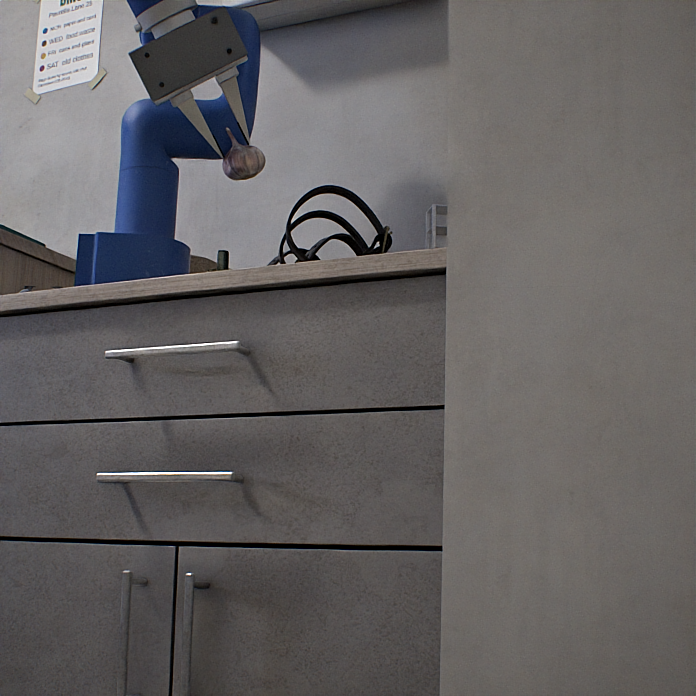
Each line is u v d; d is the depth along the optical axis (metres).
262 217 1.776
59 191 1.971
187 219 1.838
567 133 0.829
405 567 1.168
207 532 1.277
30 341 1.445
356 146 1.727
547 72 0.845
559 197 0.822
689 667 0.721
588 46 0.835
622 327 0.784
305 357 1.266
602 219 0.805
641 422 0.766
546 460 0.789
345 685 1.171
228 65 1.435
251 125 1.544
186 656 1.215
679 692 0.720
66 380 1.407
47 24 2.068
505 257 0.831
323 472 1.230
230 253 1.788
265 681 1.211
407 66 1.716
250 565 1.246
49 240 1.959
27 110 2.046
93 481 1.359
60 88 2.019
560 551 0.772
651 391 0.767
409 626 1.154
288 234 1.318
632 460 0.763
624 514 0.759
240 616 1.239
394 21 1.742
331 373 1.249
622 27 0.826
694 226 0.775
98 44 2.000
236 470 1.277
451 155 0.866
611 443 0.772
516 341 0.815
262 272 1.298
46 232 1.966
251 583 1.241
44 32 2.067
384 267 1.232
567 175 0.823
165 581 1.289
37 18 2.084
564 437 0.787
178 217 1.846
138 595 1.301
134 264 1.440
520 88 0.852
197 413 1.314
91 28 2.016
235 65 1.436
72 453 1.381
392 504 1.188
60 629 1.340
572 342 0.797
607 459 0.771
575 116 0.829
